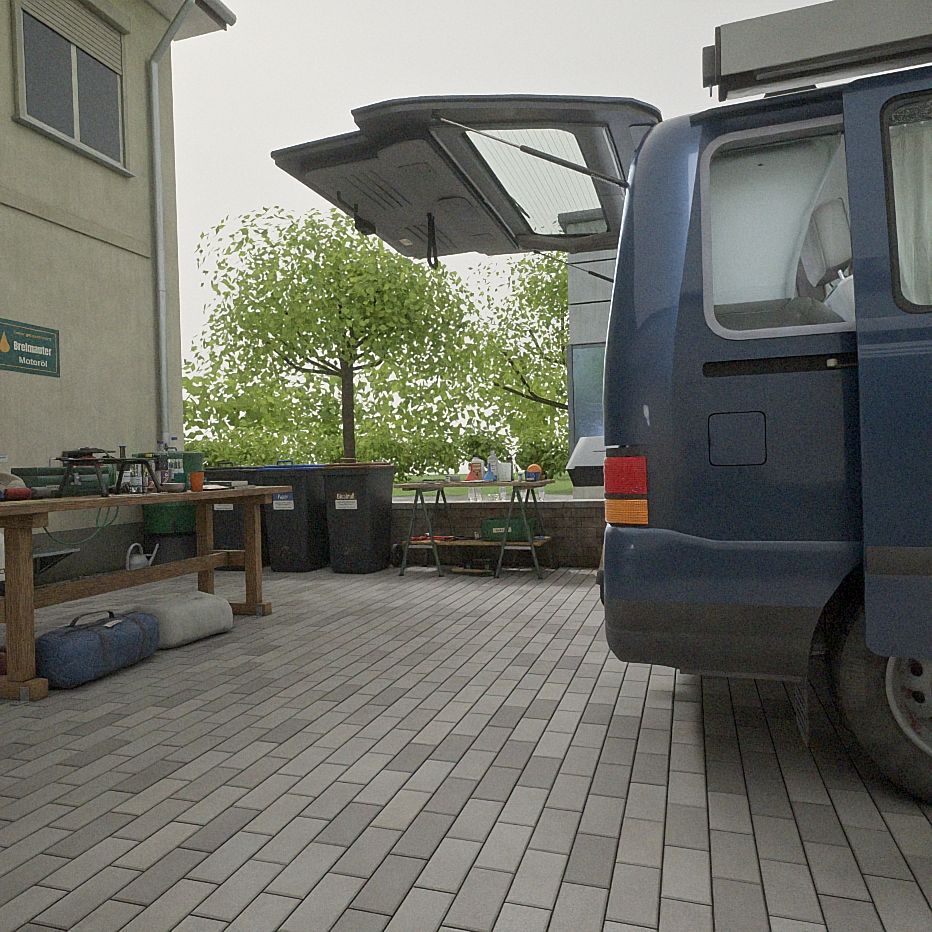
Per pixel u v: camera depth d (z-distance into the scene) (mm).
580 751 2136
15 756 2235
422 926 1352
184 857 1618
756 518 1810
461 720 2422
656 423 1887
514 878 1508
